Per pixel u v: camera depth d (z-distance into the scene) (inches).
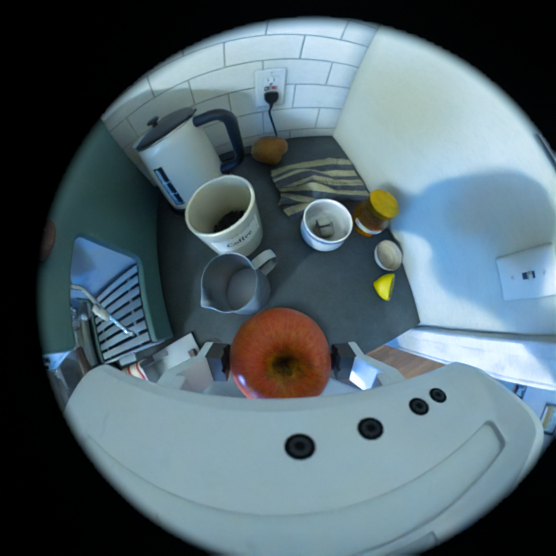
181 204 9.79
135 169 5.77
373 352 51.64
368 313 13.77
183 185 8.13
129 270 7.85
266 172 13.22
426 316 13.85
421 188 9.32
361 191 14.35
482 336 7.56
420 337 14.38
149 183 8.44
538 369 2.63
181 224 11.50
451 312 10.73
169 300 10.94
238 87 5.28
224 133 9.99
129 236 6.59
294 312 3.63
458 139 4.36
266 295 10.88
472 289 8.30
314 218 13.13
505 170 2.83
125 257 6.80
